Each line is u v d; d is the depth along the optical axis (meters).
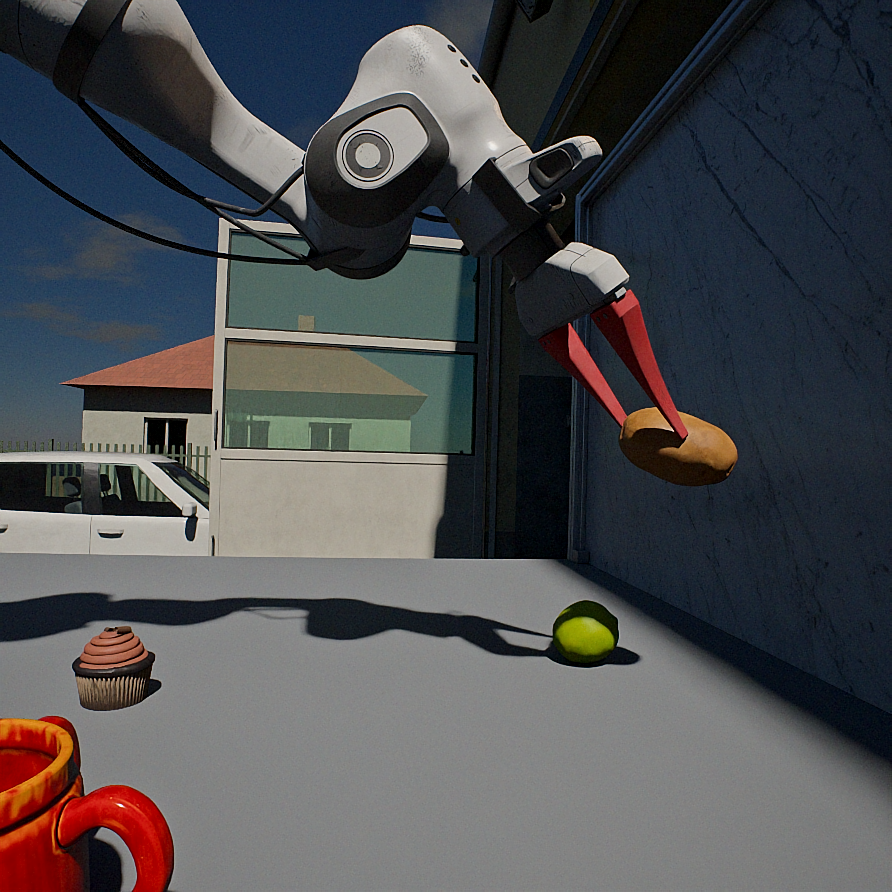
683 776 0.413
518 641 0.721
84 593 0.885
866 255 0.563
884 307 0.542
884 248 0.542
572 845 0.336
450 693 0.556
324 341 3.744
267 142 0.535
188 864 0.309
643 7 1.824
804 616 0.635
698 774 0.416
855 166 0.576
